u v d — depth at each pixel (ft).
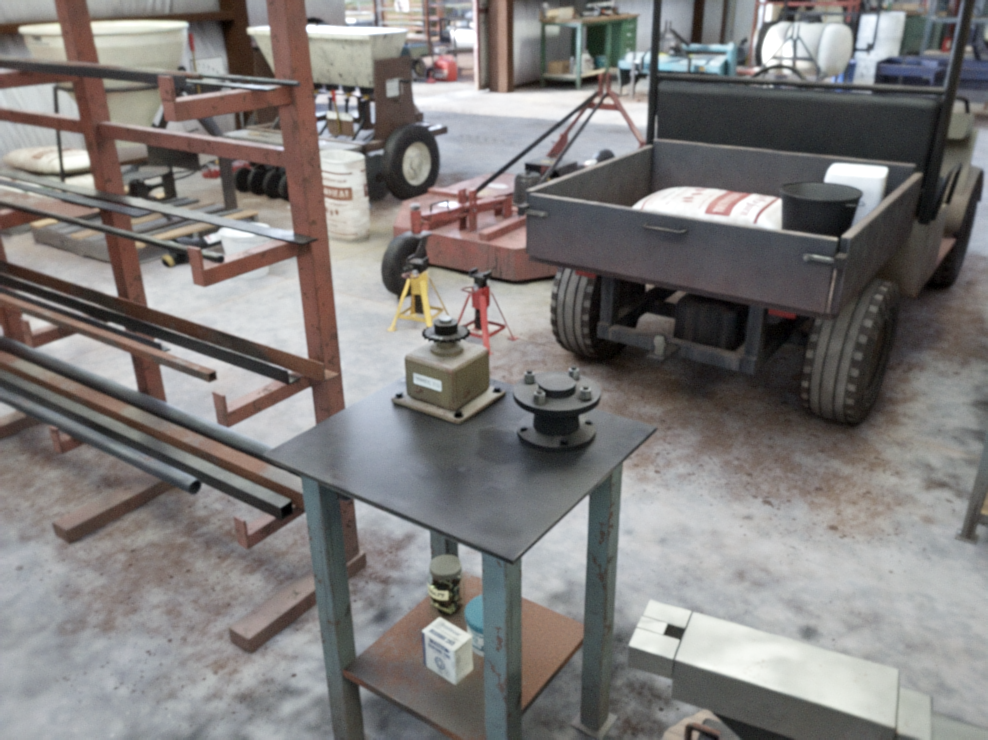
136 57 15.854
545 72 41.779
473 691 5.670
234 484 7.323
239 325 13.758
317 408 7.350
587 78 43.150
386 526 8.750
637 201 12.694
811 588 7.804
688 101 12.314
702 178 12.397
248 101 5.902
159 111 25.460
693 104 12.293
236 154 6.852
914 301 14.330
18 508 9.140
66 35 7.510
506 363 12.308
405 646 6.053
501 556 4.274
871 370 10.656
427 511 4.629
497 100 36.510
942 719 3.361
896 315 10.562
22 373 9.404
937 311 13.909
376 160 20.621
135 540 8.596
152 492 9.226
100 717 6.568
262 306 14.522
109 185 8.042
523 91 39.016
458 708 5.542
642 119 31.530
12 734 6.438
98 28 17.765
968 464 9.688
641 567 8.103
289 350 12.829
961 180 13.724
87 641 7.313
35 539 8.637
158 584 7.975
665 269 9.507
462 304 14.487
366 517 8.898
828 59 32.010
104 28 17.810
